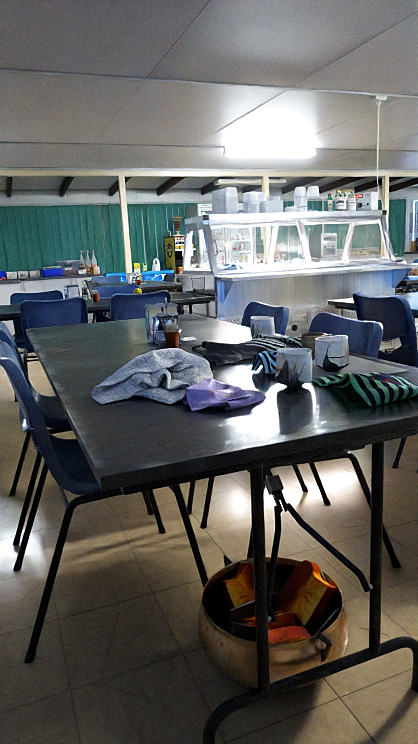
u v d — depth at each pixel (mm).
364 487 1725
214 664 1307
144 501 2407
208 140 6162
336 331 1939
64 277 8634
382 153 7655
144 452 913
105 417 1128
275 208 4530
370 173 9235
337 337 1443
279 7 2885
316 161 8057
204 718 1265
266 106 4847
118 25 3003
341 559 1216
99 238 9393
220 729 1233
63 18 2880
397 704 1275
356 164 8553
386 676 1359
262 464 952
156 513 2086
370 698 1296
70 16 2861
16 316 3674
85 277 8775
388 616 1578
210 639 1308
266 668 1116
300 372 1253
